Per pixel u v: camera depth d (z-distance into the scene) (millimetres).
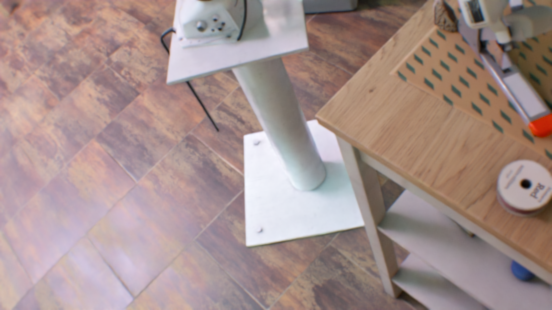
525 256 638
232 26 1193
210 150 2059
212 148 2062
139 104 2332
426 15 896
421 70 830
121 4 2857
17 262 2030
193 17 1182
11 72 2834
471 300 1287
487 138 728
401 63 850
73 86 2563
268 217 1801
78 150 2287
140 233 1933
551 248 613
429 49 850
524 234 635
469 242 1034
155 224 1936
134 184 2076
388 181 1758
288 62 2206
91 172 2185
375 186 1010
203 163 2033
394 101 812
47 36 2923
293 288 1643
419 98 801
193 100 2243
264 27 1199
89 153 2254
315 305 1590
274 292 1653
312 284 1632
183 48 1241
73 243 1999
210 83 2271
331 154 1870
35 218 2136
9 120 2581
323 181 1818
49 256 1998
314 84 2095
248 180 1911
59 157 2300
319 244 1703
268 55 1142
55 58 2761
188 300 1722
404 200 1131
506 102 751
